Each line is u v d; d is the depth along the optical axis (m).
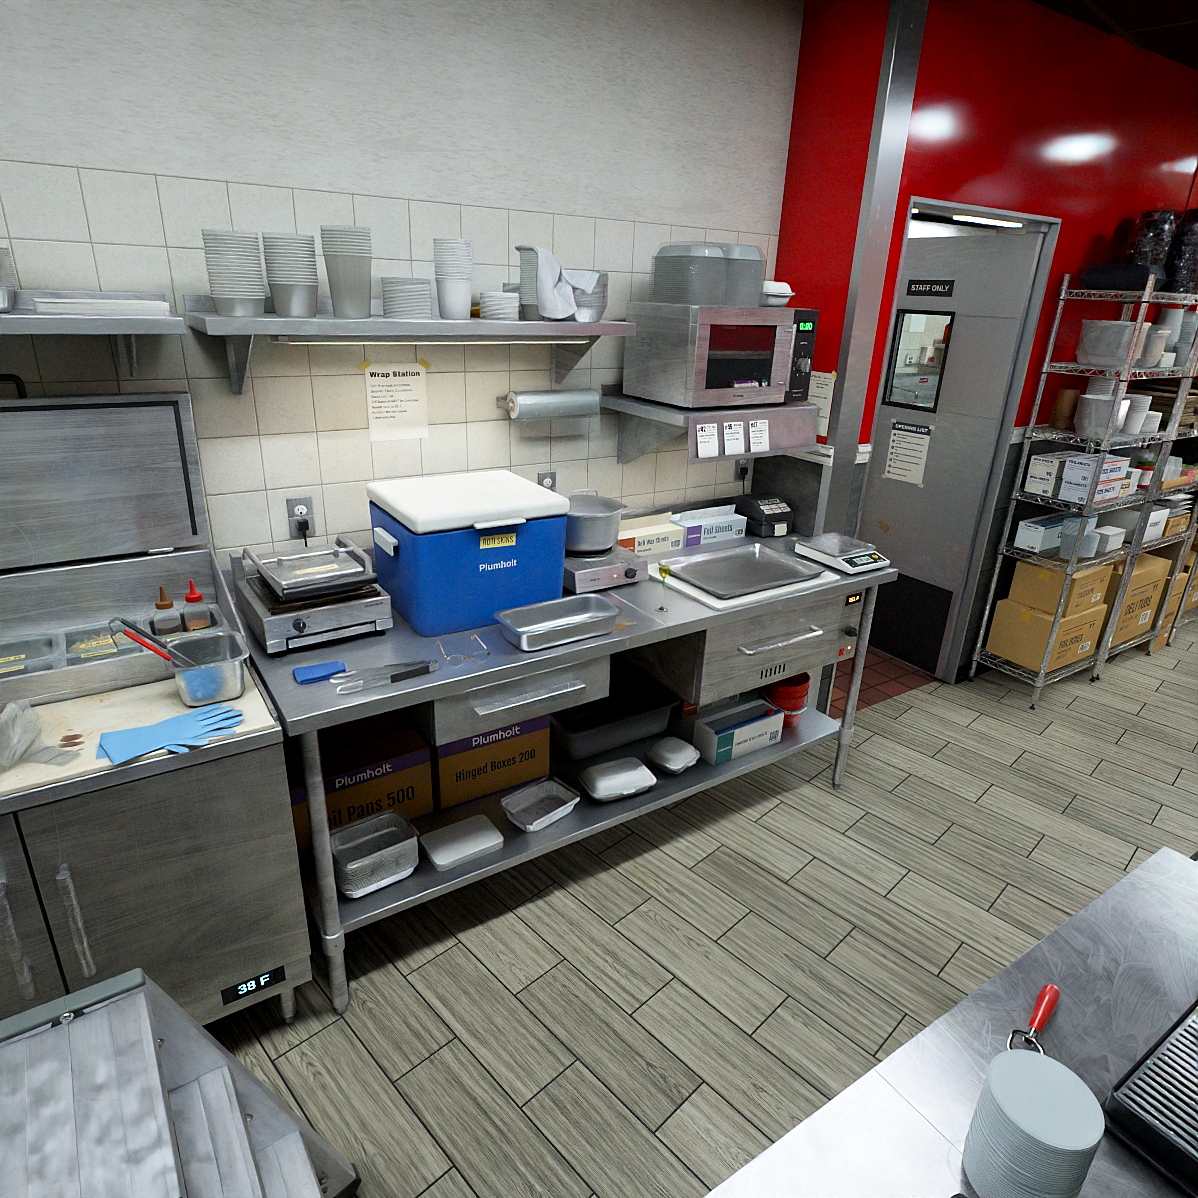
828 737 2.908
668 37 2.372
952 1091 0.923
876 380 2.821
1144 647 4.345
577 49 2.232
